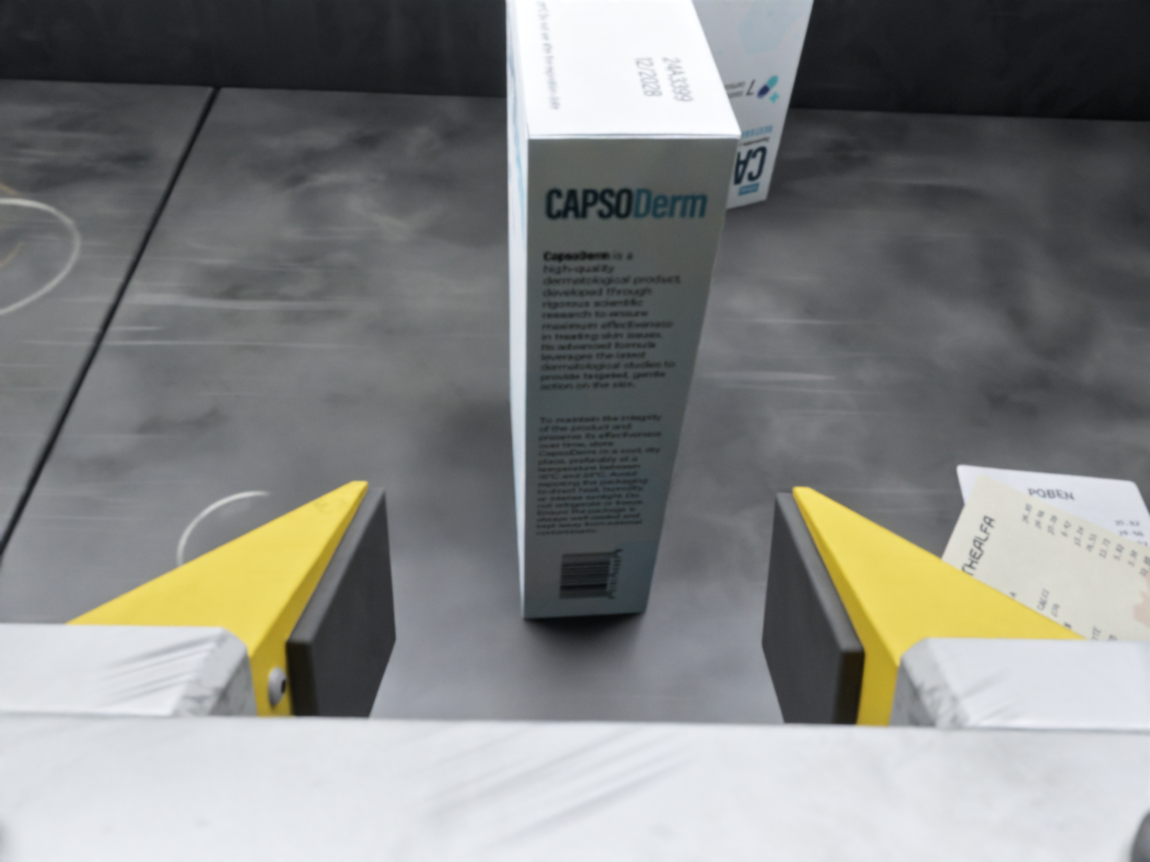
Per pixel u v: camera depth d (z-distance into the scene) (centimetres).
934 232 39.1
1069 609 26.9
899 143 43.6
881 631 7.2
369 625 9.6
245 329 33.0
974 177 42.0
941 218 39.8
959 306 35.9
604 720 24.1
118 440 29.3
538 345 18.0
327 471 29.0
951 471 30.3
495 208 38.6
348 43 42.5
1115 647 6.3
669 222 16.1
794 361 33.4
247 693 6.5
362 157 40.5
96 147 39.9
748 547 27.9
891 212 39.9
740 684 24.9
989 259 38.0
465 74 43.8
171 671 5.9
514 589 26.5
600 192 15.5
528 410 19.4
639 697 24.5
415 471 29.2
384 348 32.7
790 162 42.1
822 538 9.0
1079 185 42.1
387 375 31.9
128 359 31.7
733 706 24.5
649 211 15.9
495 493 28.7
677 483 29.4
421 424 30.5
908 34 42.8
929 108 45.6
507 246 36.9
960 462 30.6
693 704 24.5
